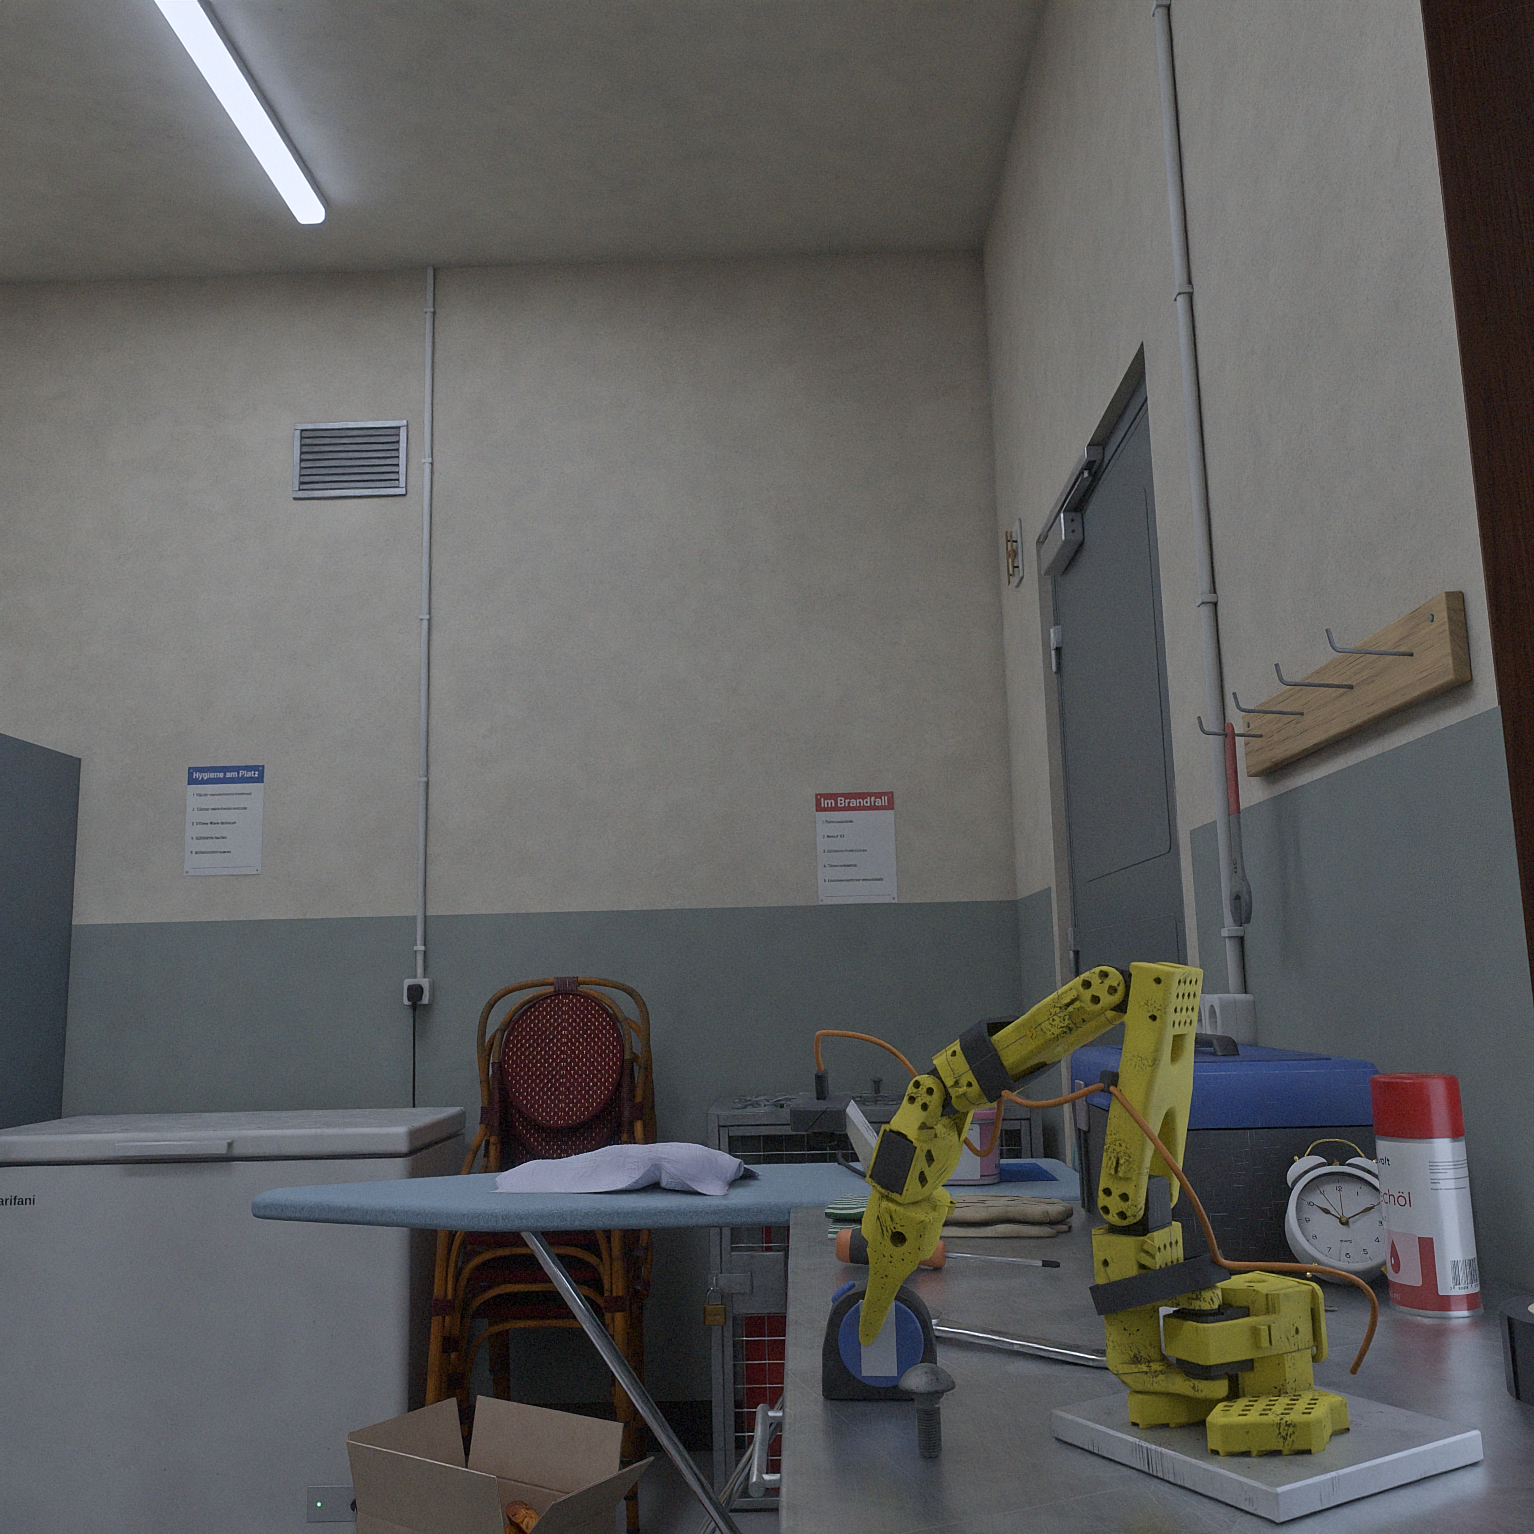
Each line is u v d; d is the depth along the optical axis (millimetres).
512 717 3822
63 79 3175
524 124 3381
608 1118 3449
